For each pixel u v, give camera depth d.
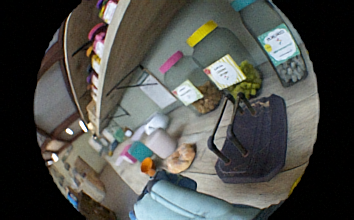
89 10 0.326
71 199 1.017
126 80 0.752
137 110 1.135
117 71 0.450
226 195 0.175
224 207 0.056
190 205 0.061
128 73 0.647
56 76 1.703
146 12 0.234
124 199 2.360
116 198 2.673
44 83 1.375
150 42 0.501
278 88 0.243
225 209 0.055
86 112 1.602
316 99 0.108
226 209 0.054
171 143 0.440
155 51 0.591
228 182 0.191
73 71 0.633
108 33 0.223
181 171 0.324
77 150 6.952
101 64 0.322
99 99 0.540
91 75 0.641
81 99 1.112
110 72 0.387
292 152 0.127
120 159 0.969
